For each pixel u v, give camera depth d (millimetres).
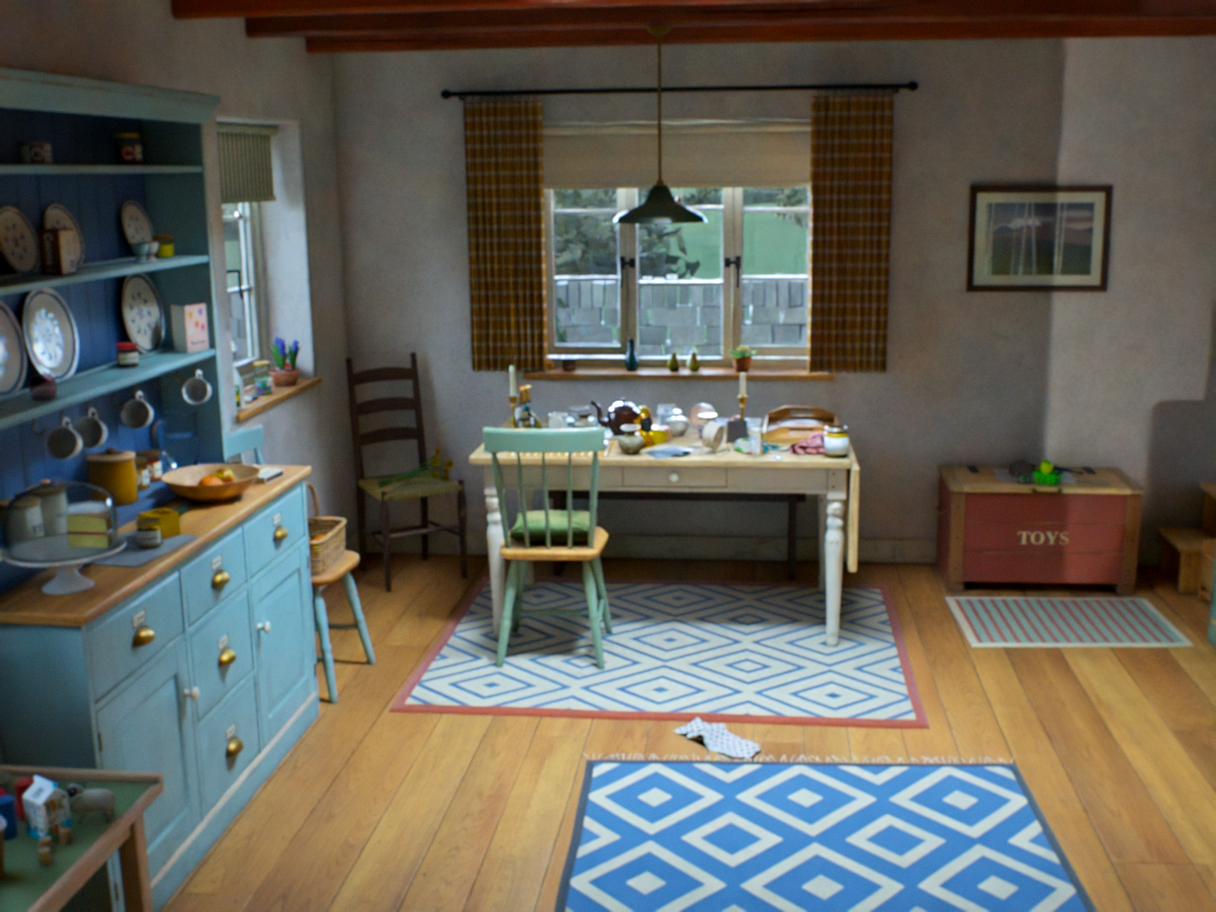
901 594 5808
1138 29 5320
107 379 3652
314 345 5875
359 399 6407
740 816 3806
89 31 3851
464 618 5549
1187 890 3377
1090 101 5759
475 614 5598
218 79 4786
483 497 6443
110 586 3117
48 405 3267
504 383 6311
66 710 2991
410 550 6523
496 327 6173
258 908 3357
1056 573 5763
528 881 3479
